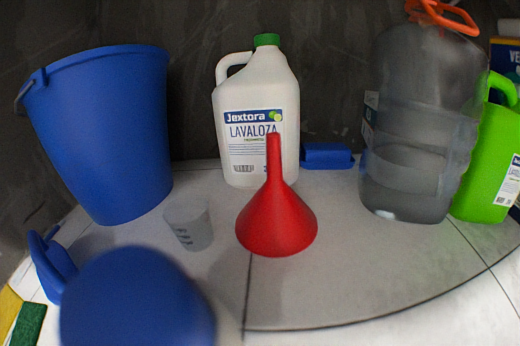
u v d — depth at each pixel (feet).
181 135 1.464
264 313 0.451
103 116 0.528
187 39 1.055
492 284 0.280
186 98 1.302
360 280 0.510
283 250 0.627
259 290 0.523
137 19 0.908
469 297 0.301
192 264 0.616
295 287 0.524
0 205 0.303
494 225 0.508
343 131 1.403
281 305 0.472
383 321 0.366
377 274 0.516
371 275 0.518
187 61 1.148
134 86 0.599
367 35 0.982
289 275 0.568
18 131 0.425
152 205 0.911
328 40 1.044
